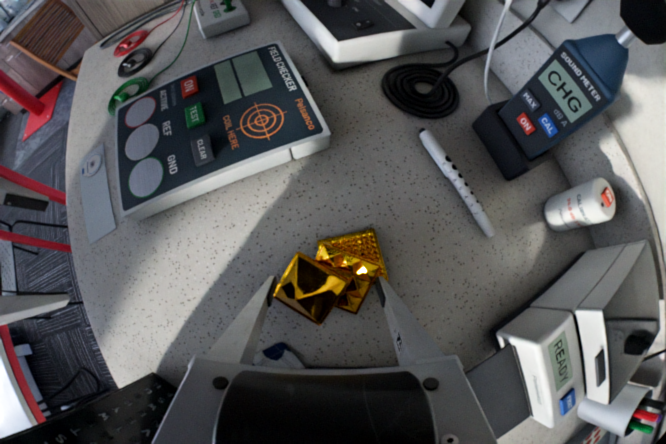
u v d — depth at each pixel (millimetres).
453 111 268
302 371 87
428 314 216
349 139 260
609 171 182
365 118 267
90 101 285
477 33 276
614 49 80
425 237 235
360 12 255
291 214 240
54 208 1158
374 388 59
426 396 53
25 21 689
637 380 122
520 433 167
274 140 225
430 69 283
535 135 192
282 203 243
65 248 721
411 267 228
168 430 51
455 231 236
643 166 141
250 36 305
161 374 195
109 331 204
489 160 257
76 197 244
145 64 297
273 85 241
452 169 240
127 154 223
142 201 210
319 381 64
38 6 681
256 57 252
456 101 270
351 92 276
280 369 88
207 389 73
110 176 251
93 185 247
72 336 951
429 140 249
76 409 82
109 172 252
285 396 56
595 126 181
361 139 260
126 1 312
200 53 298
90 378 886
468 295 220
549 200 235
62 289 1025
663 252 125
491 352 203
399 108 271
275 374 69
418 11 247
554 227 226
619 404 103
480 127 252
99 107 280
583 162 217
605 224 205
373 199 244
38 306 66
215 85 243
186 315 214
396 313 157
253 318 151
